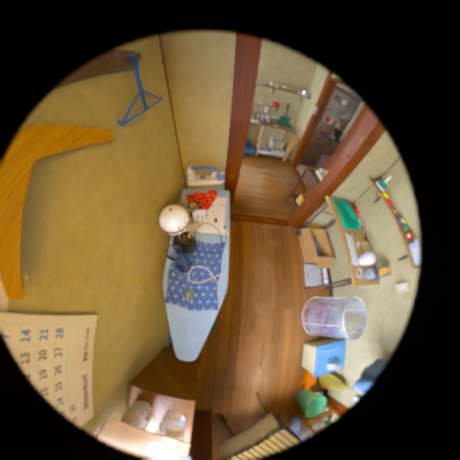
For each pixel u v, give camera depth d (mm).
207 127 681
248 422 722
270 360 1023
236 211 1739
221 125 658
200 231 751
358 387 261
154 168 555
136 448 123
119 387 307
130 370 401
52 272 169
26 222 113
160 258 767
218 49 246
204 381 981
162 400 329
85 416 125
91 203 258
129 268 456
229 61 299
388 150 330
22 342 80
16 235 86
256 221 1666
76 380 157
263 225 1639
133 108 294
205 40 206
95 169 245
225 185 1150
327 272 1329
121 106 243
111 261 355
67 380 135
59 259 186
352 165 604
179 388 402
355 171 638
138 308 521
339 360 714
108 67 122
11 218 76
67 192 186
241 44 206
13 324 75
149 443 147
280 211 1722
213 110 571
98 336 276
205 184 904
